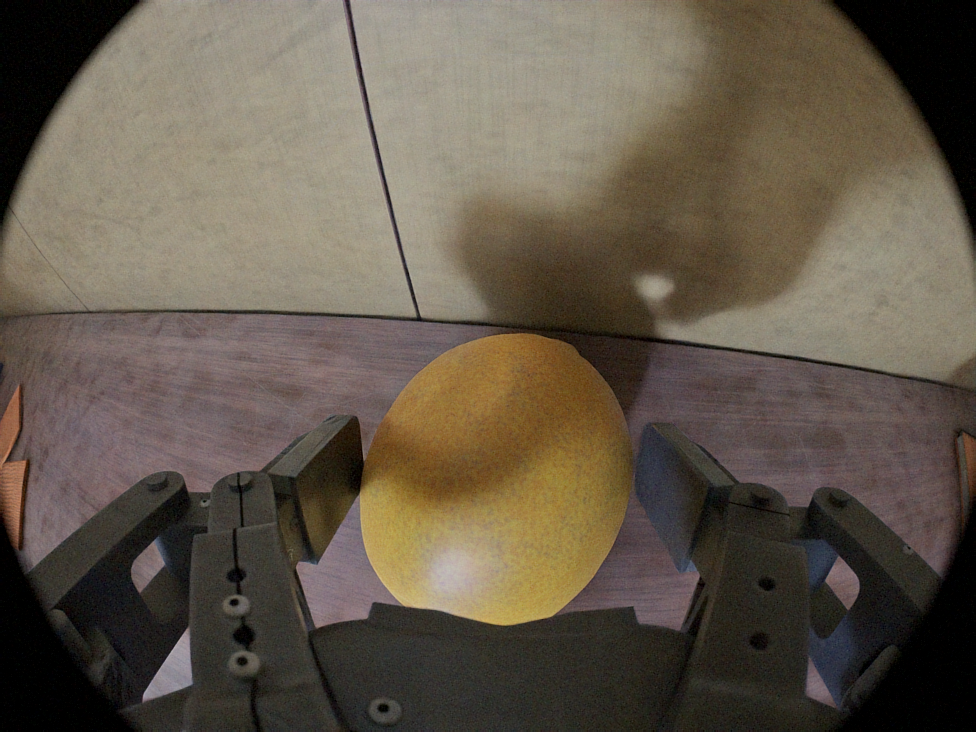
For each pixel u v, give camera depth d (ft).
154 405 0.552
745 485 0.193
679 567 0.221
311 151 0.369
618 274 0.492
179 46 0.210
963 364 0.408
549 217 0.430
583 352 0.577
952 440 0.407
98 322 0.694
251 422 0.533
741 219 0.370
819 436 0.477
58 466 0.469
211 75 0.259
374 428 0.525
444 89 0.303
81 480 0.459
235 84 0.277
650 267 0.470
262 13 0.207
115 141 0.297
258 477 0.198
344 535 0.448
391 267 0.535
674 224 0.403
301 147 0.363
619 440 0.304
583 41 0.242
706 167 0.327
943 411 0.452
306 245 0.507
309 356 0.591
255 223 0.469
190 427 0.528
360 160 0.382
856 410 0.491
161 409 0.547
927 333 0.396
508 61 0.272
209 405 0.550
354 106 0.320
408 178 0.402
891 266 0.329
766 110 0.245
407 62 0.277
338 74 0.286
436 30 0.247
